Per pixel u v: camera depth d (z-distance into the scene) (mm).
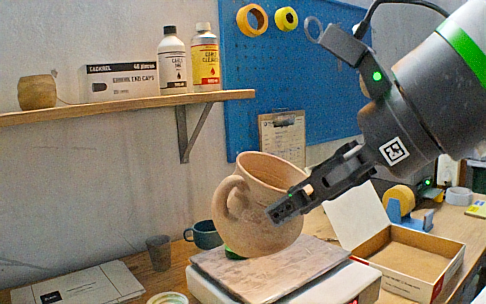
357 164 267
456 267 715
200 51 853
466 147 224
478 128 210
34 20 721
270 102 1197
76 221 853
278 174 400
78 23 792
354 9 1448
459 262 728
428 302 614
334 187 253
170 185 1020
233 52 1076
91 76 666
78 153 840
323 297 580
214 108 1083
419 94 224
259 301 551
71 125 820
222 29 1041
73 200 844
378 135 257
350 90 1482
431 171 1210
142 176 961
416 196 1143
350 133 1517
